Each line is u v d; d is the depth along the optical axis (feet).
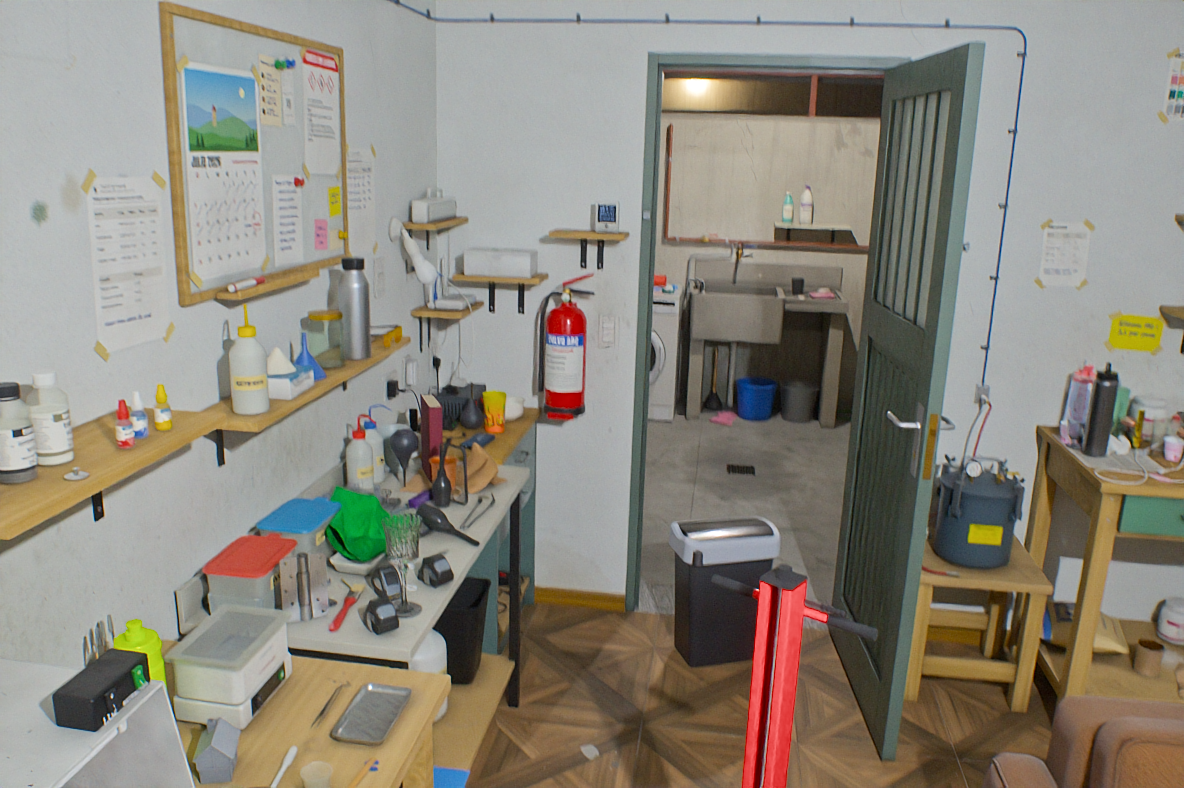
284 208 7.076
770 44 9.929
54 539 4.833
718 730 9.362
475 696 8.872
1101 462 9.116
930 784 8.584
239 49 6.266
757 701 5.533
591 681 10.188
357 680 5.402
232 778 4.511
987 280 10.150
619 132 10.404
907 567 8.388
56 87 4.620
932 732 9.386
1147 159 9.593
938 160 8.130
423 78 10.143
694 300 19.624
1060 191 9.810
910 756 8.996
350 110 8.272
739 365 21.583
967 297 10.227
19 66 4.360
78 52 4.759
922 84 8.459
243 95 6.357
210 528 6.391
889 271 9.567
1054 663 9.740
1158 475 8.764
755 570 10.379
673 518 14.846
